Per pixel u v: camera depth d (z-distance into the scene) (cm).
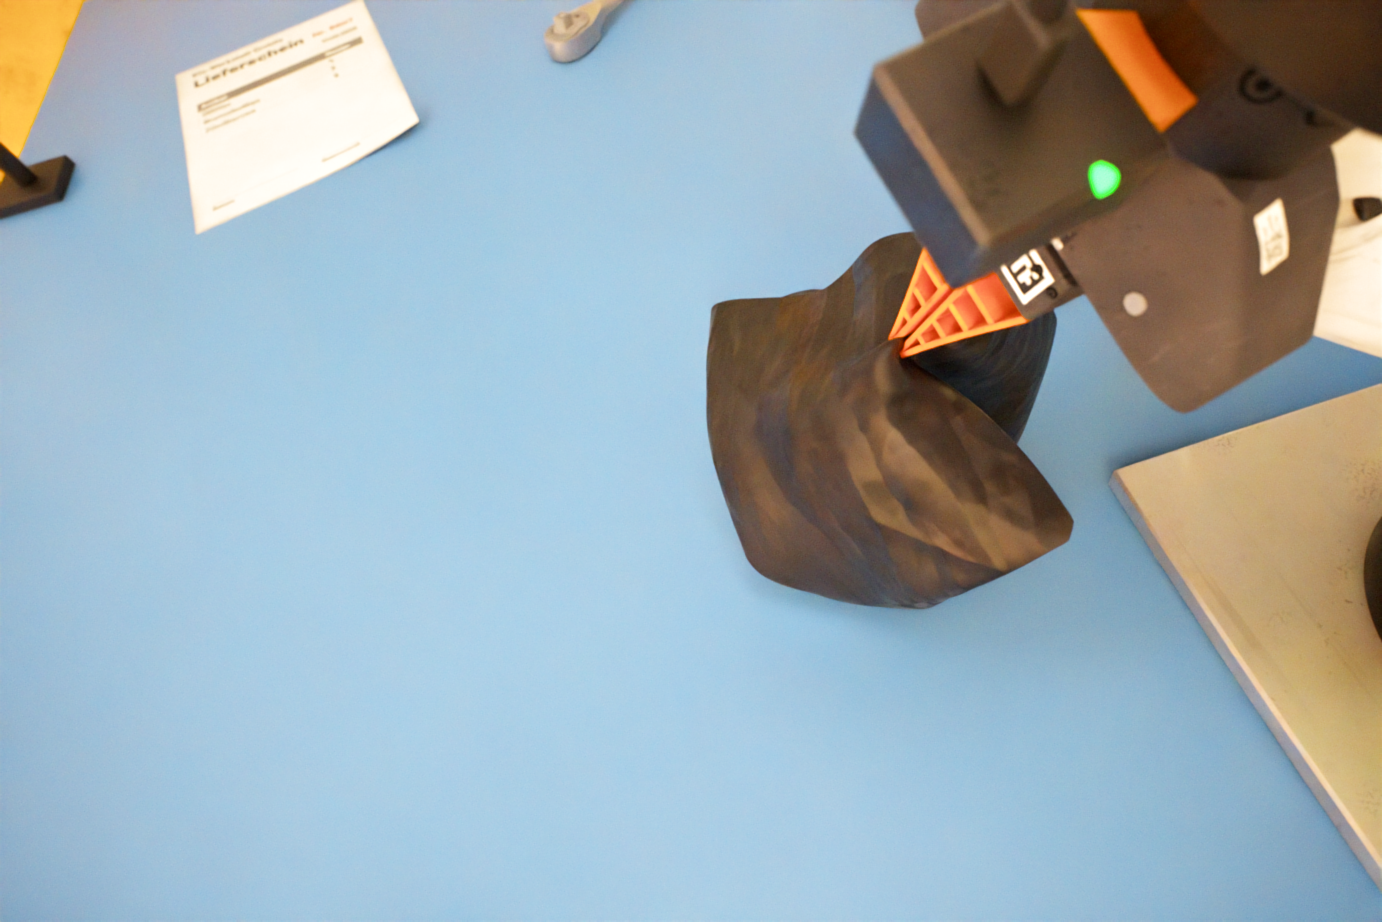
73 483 53.6
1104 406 43.5
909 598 34.2
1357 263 21.7
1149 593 37.6
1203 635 36.2
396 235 62.5
